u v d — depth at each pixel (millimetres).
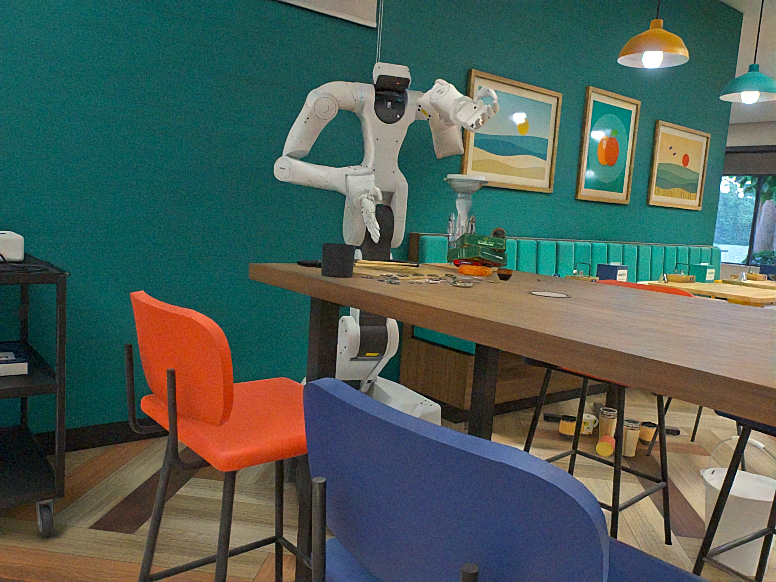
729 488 1704
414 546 641
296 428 1276
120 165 2655
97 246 2644
